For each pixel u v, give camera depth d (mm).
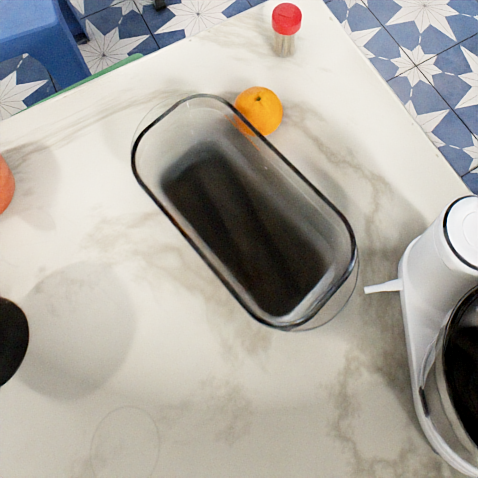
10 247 666
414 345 577
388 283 614
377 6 1794
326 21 846
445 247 507
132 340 611
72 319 623
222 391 584
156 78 793
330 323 619
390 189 702
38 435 564
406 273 607
